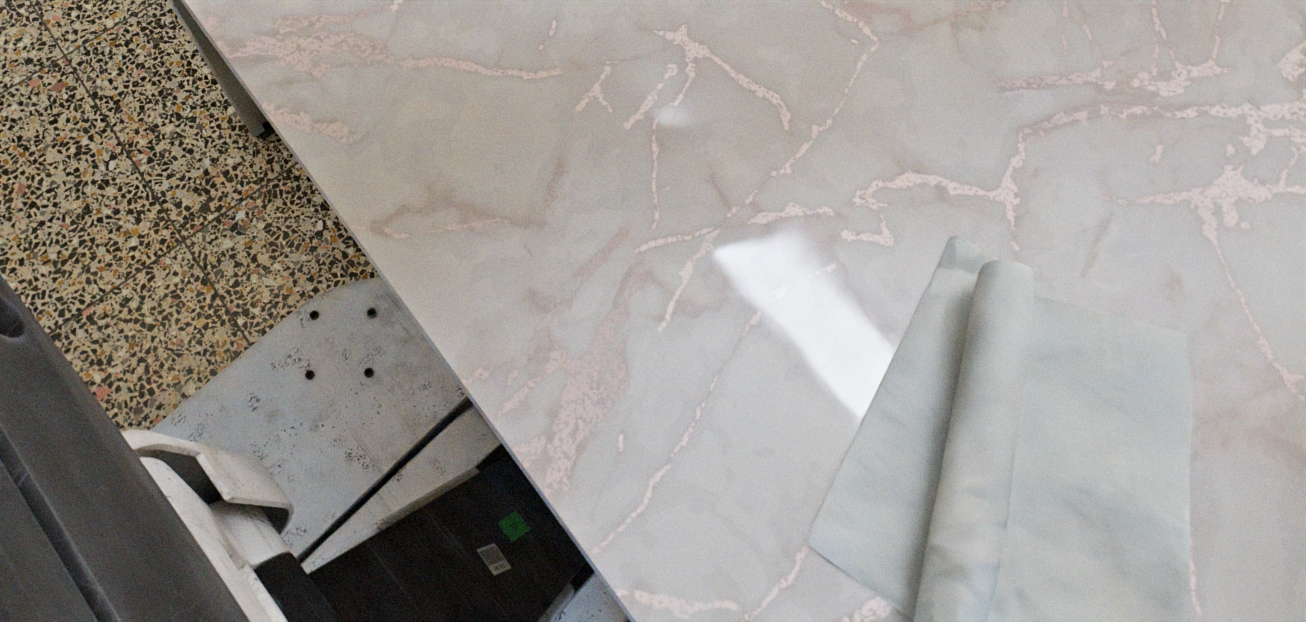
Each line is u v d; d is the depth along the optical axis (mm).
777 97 545
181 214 1270
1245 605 430
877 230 509
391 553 562
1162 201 520
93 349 1186
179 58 1379
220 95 1353
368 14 566
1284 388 475
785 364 476
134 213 1269
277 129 538
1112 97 550
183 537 124
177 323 1203
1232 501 450
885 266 500
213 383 819
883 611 426
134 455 135
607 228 507
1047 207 517
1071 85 553
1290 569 437
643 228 507
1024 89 551
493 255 499
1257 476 456
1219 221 516
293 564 464
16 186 1284
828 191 519
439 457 793
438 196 513
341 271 1238
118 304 1213
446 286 491
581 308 487
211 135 1324
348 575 515
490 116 536
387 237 502
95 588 88
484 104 539
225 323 1204
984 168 527
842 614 425
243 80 543
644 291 491
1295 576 436
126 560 98
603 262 498
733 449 457
